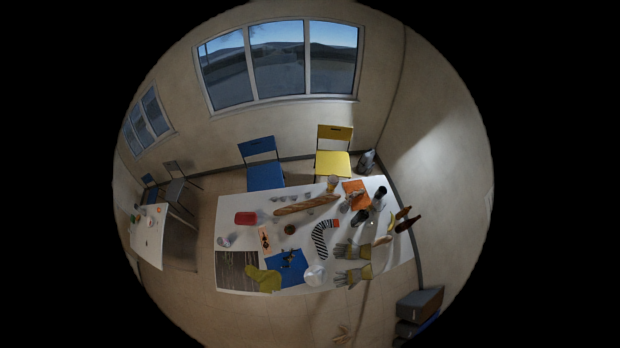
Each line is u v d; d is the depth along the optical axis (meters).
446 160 0.820
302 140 1.919
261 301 1.130
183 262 1.267
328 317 1.009
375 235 0.869
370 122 1.745
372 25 0.497
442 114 0.703
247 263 0.783
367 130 1.872
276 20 0.535
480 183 0.348
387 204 0.998
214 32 0.418
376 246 0.824
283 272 0.759
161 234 0.813
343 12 0.406
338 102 1.463
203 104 1.140
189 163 1.818
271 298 1.162
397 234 0.853
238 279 0.713
